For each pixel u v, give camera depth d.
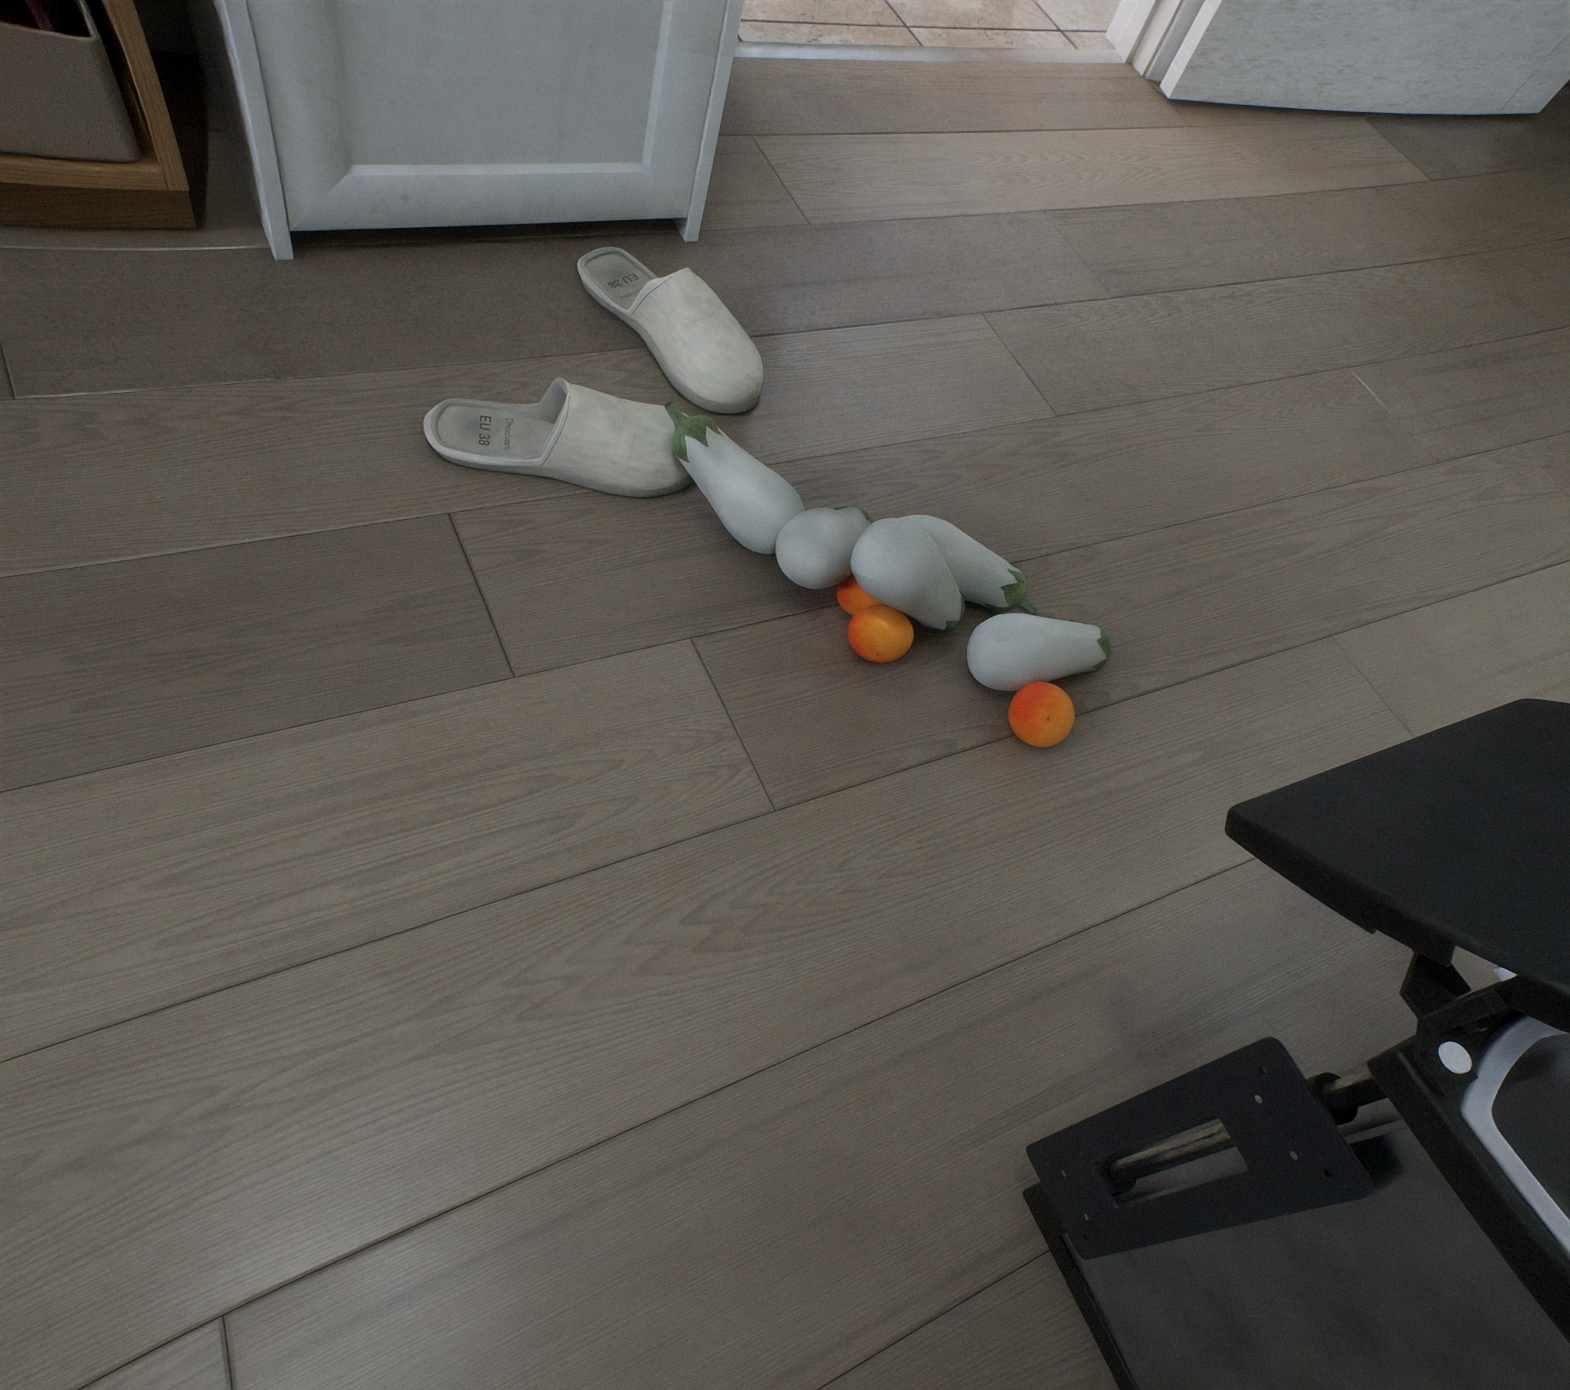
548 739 0.886
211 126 1.191
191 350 1.015
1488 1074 0.478
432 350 1.096
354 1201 0.676
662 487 1.055
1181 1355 0.664
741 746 0.931
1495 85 2.063
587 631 0.956
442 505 0.991
